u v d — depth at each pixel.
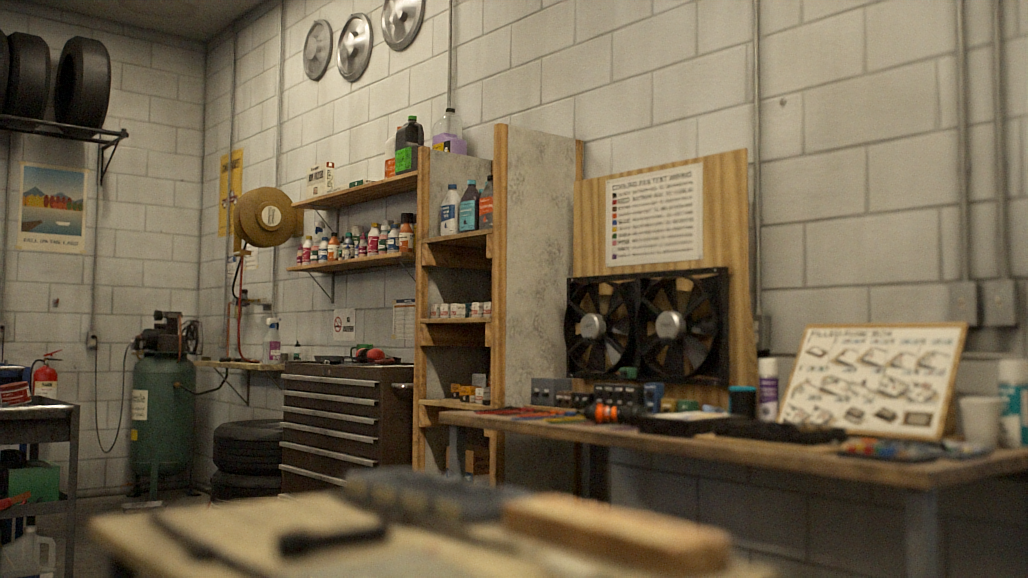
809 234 2.643
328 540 1.009
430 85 4.298
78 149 6.155
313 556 1.008
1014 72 2.215
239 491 4.254
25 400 3.648
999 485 2.194
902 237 2.419
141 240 6.398
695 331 2.692
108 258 6.249
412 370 3.619
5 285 5.835
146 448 5.915
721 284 2.633
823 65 2.634
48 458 5.952
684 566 0.917
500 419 2.619
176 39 6.621
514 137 3.197
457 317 3.381
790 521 2.644
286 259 5.472
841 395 2.290
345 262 4.423
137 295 6.364
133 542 1.068
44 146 6.019
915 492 1.675
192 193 6.648
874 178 2.491
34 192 5.967
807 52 2.679
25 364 5.889
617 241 3.071
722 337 2.621
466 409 3.580
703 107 2.979
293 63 5.536
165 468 5.936
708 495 2.883
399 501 1.287
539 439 3.210
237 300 5.735
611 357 2.966
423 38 4.370
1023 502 2.149
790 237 2.692
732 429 2.026
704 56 2.990
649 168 2.975
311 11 5.372
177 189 6.578
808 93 2.669
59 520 5.334
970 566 2.238
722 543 0.955
